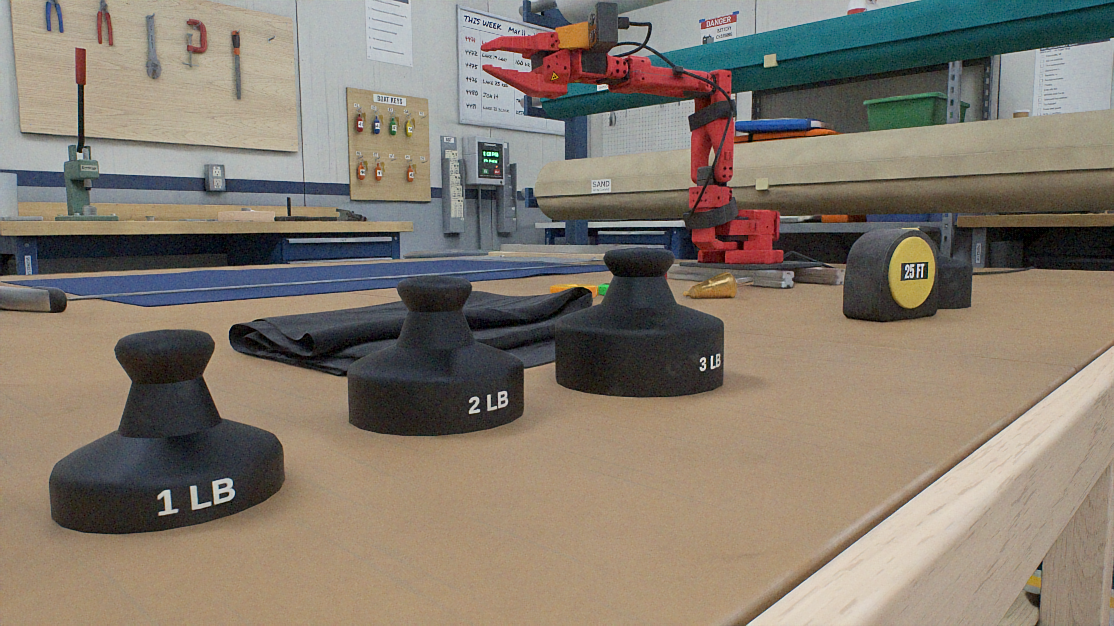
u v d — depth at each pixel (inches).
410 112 158.80
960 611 7.79
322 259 120.29
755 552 6.86
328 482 8.86
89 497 7.38
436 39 163.12
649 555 6.82
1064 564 44.67
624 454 9.86
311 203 144.59
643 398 13.08
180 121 125.63
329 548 7.02
